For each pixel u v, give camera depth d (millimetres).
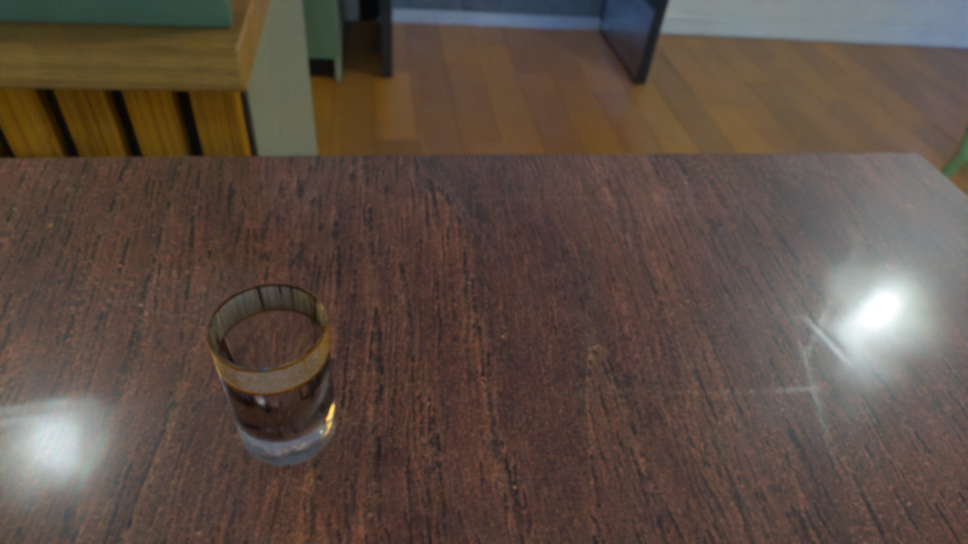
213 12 528
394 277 379
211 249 380
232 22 549
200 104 571
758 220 459
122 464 277
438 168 466
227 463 283
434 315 360
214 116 581
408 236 407
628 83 2593
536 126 2267
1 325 324
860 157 542
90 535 254
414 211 426
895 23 3163
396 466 290
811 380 353
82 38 501
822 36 3144
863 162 537
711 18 2993
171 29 528
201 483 275
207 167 439
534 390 329
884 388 354
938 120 2646
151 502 266
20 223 380
